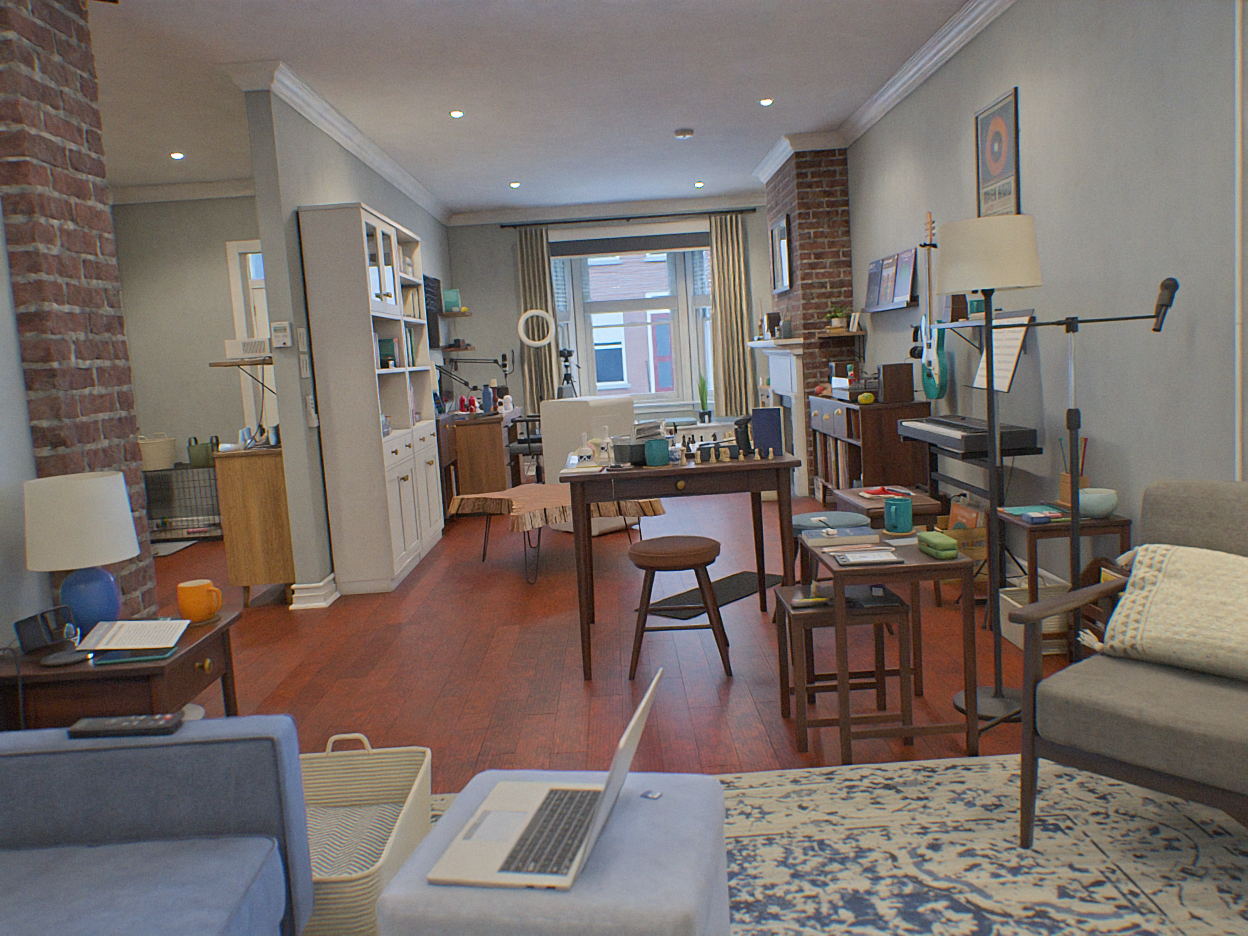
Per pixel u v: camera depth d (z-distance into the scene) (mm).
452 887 1428
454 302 9016
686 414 10612
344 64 4739
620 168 7892
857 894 2071
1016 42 4174
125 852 1639
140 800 1694
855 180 6944
